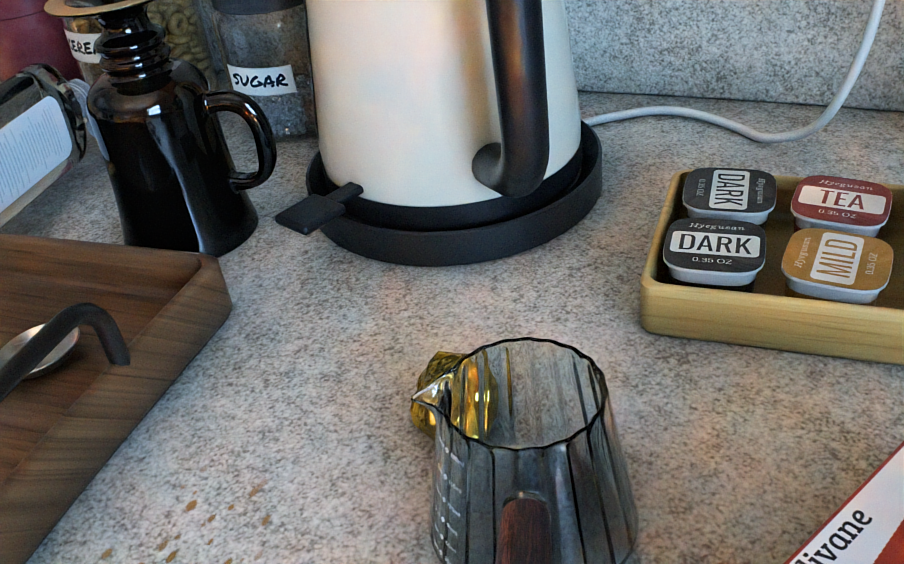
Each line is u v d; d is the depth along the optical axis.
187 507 0.353
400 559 0.323
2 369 0.317
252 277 0.486
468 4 0.415
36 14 0.661
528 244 0.478
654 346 0.408
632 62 0.622
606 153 0.568
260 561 0.328
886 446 0.346
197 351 0.429
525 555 0.246
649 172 0.542
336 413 0.390
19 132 0.537
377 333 0.435
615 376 0.394
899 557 0.246
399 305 0.452
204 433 0.388
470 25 0.420
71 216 0.564
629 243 0.480
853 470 0.338
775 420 0.363
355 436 0.377
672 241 0.414
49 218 0.565
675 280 0.407
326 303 0.460
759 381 0.383
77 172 0.616
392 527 0.336
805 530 0.318
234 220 0.507
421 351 0.420
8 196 0.531
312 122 0.624
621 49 0.619
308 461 0.368
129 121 0.452
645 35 0.607
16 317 0.459
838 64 0.573
